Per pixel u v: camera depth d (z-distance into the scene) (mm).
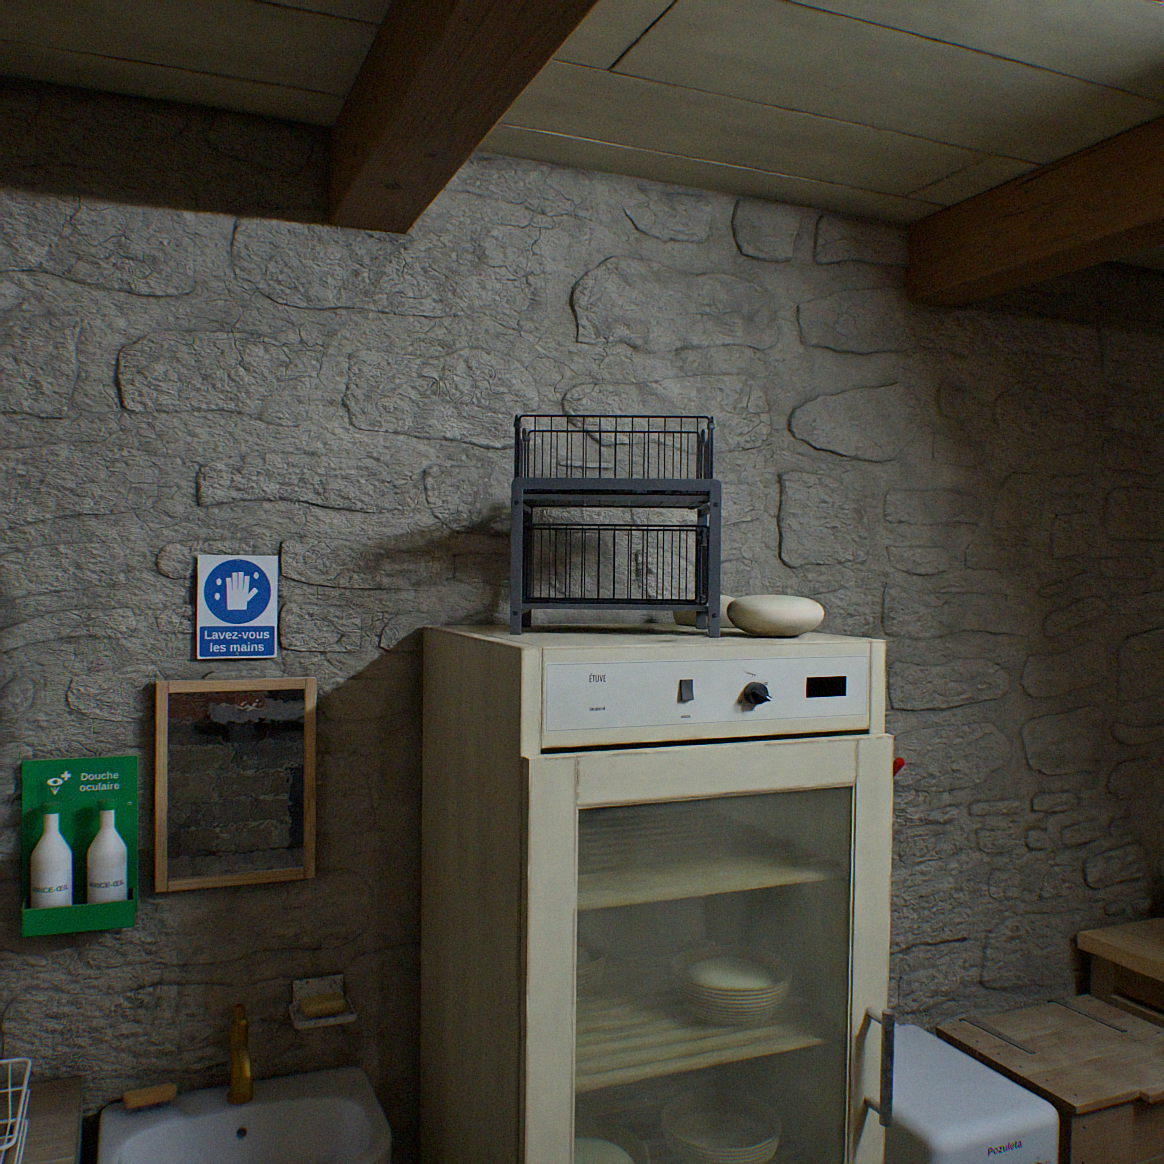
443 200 2225
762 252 2514
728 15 1684
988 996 2826
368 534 2173
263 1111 1986
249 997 2084
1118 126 2072
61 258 1939
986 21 1682
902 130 2119
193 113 2034
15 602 1927
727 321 2483
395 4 1606
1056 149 2195
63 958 1961
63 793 1942
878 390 2648
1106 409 2960
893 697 2678
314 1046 2140
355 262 2150
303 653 2127
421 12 1455
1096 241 2164
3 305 1911
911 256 2670
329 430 2140
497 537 2279
